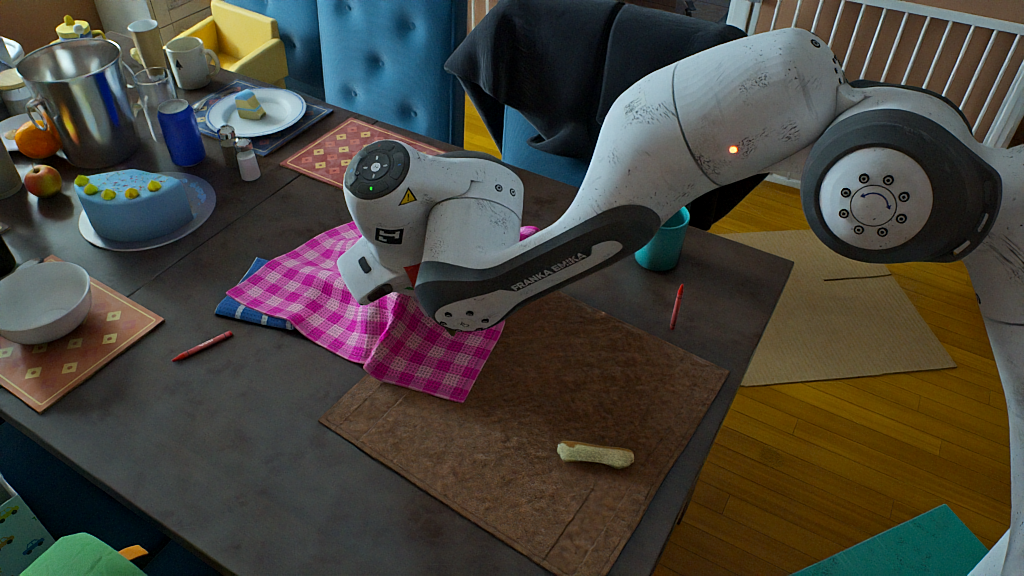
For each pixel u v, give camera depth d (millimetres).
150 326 1117
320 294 1172
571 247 628
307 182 1416
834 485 1801
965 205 455
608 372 1069
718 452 1869
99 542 781
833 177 478
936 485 1804
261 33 2103
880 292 2319
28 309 1118
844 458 1860
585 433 988
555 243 633
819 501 1767
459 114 1878
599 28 1402
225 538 868
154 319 1128
